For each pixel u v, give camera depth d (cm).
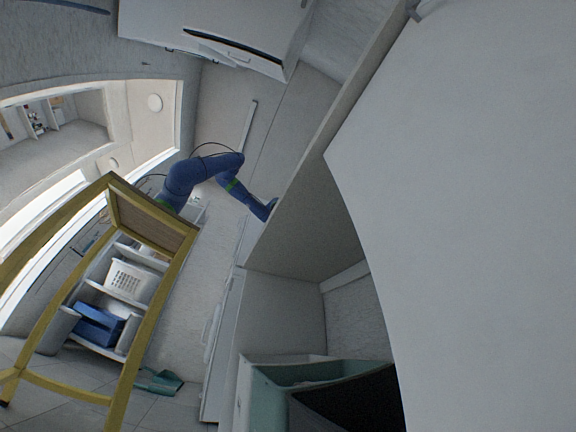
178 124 132.2
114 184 30.2
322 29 46.8
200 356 84.2
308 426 9.9
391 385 20.9
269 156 195.9
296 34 31.4
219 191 226.1
